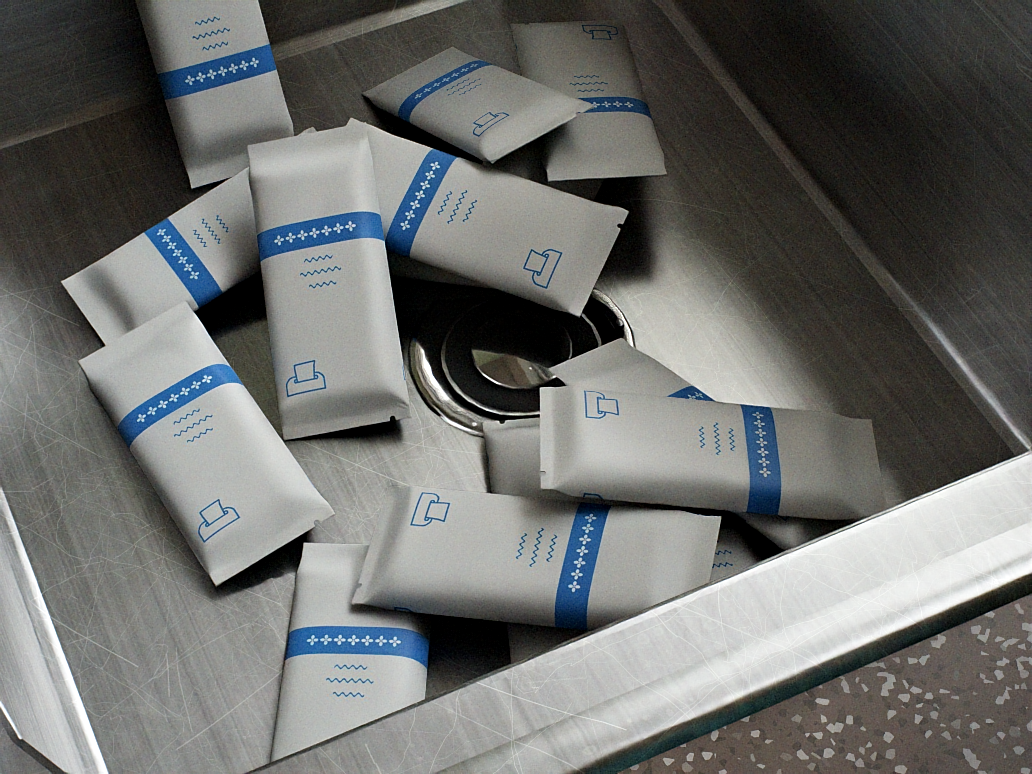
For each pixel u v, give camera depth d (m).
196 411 0.761
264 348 0.802
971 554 0.522
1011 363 0.753
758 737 0.492
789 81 0.848
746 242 0.833
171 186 0.862
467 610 0.692
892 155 0.788
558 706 0.497
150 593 0.728
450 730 0.493
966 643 0.508
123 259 0.815
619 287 0.818
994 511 0.531
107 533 0.746
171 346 0.780
